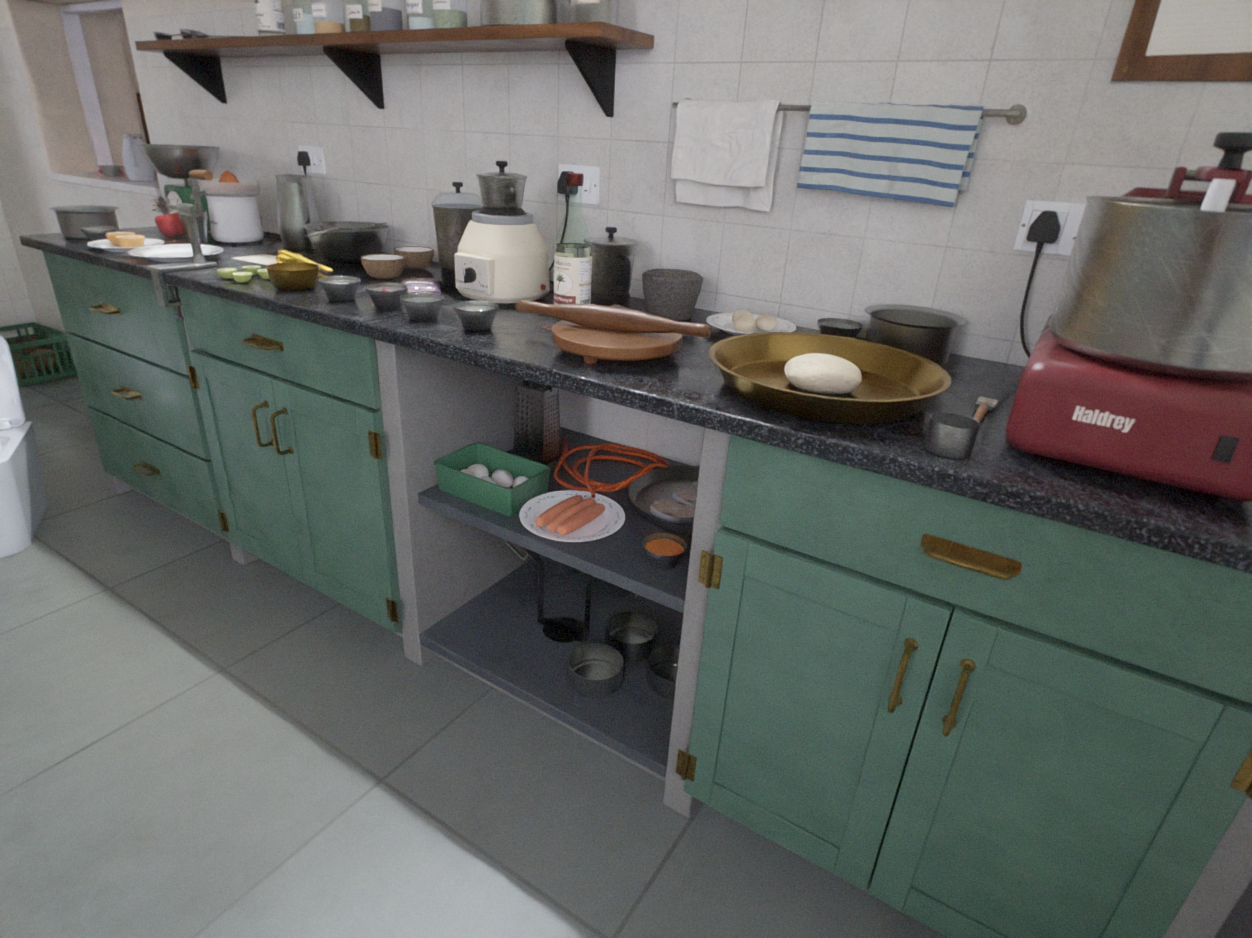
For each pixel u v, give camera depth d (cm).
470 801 141.2
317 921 118.7
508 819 137.9
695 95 147.4
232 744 151.3
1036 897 101.4
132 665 171.5
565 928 119.5
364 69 186.7
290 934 116.6
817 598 104.2
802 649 109.3
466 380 161.7
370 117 199.0
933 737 101.3
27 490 216.6
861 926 122.1
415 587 166.1
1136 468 82.7
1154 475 82.1
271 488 183.1
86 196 303.1
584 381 112.2
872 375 119.1
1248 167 106.0
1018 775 96.8
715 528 113.2
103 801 137.4
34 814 134.2
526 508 150.1
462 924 119.3
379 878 125.9
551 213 176.5
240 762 147.2
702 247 157.6
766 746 119.9
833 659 106.9
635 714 150.9
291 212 206.0
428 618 173.1
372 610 174.5
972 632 93.0
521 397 171.5
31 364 339.9
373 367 145.1
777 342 124.6
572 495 156.9
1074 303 86.5
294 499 177.4
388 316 142.5
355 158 207.5
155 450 214.4
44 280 355.0
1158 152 110.9
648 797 144.0
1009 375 124.5
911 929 122.0
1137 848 91.1
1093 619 85.0
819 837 119.9
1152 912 92.2
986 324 131.9
